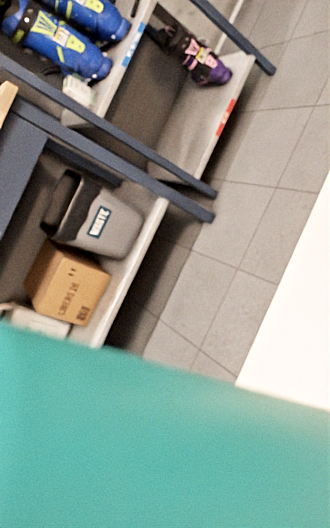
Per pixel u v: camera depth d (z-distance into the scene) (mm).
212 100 1669
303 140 1385
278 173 1422
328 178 262
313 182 1287
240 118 1711
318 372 221
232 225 1512
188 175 1556
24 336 74
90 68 1356
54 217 1585
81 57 1328
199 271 1565
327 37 1474
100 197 1419
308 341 233
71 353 77
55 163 1742
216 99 1648
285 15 1723
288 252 1266
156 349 1600
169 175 1724
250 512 76
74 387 68
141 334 1713
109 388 73
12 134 1178
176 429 76
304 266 253
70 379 69
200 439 78
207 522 69
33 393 62
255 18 1899
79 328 1652
